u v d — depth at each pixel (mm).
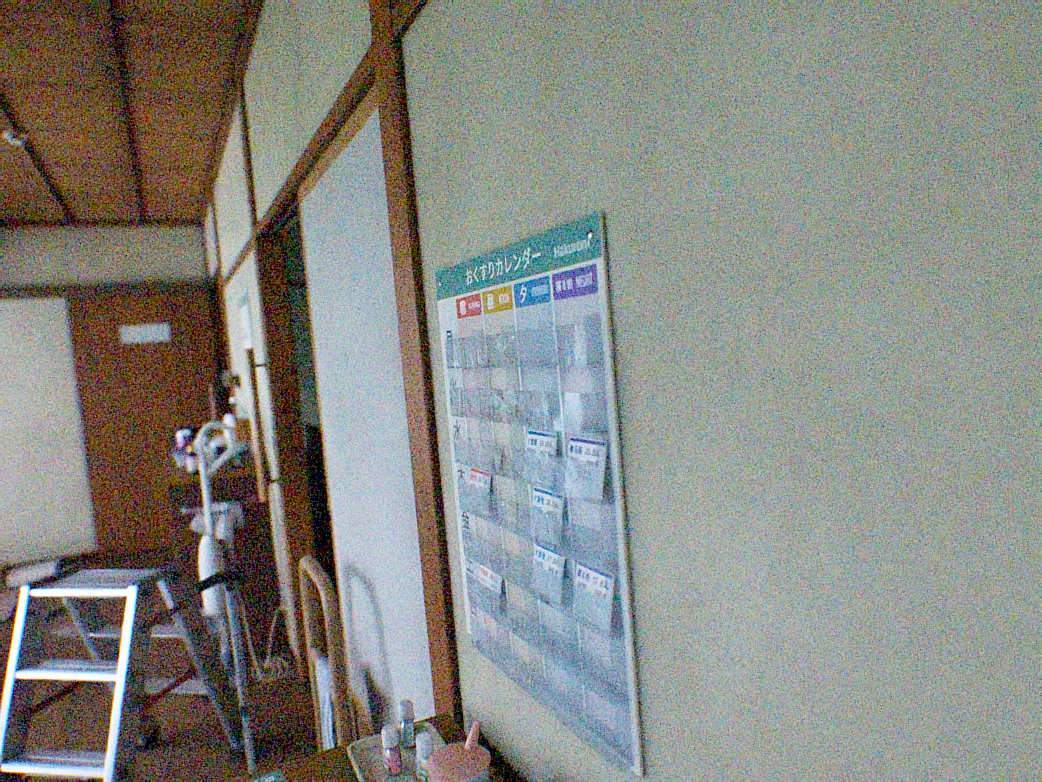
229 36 2627
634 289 688
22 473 5303
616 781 815
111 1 2304
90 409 5435
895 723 476
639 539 724
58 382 5393
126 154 3810
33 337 5315
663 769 727
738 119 546
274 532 3577
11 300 5247
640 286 679
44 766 2037
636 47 646
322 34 1672
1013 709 404
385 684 1817
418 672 1532
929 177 417
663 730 720
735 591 605
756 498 571
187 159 4119
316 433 4036
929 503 439
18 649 2148
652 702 733
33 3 2268
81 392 5406
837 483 499
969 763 431
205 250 5812
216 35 2609
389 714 1813
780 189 517
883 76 436
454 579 1237
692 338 620
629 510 735
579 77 734
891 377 454
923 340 432
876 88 441
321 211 1906
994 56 378
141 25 2480
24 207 4877
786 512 545
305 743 2610
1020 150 372
